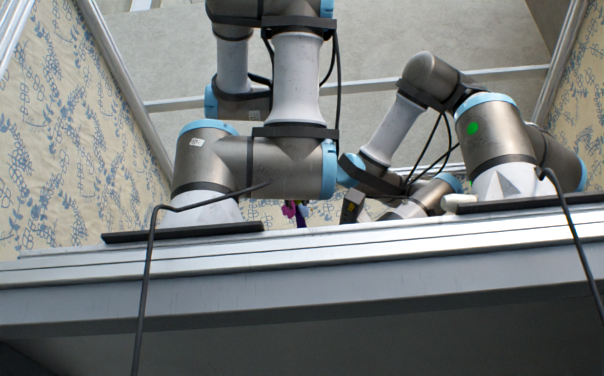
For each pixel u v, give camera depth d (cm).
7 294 59.1
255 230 61.2
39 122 99.7
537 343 84.6
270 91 92.0
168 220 65.9
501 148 69.0
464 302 56.9
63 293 58.6
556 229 56.8
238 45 82.6
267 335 74.9
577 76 135.8
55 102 106.4
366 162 97.5
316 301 55.7
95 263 59.2
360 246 57.8
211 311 56.0
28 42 97.8
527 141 70.8
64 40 112.2
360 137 208.3
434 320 73.3
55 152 104.8
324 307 56.0
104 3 445.8
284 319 58.2
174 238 61.9
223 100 91.5
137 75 241.0
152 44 252.6
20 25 90.0
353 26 246.1
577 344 86.6
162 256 59.1
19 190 91.2
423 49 233.2
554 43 165.1
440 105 95.5
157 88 234.8
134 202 144.7
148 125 153.6
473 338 80.5
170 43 251.6
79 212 112.7
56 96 107.0
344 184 97.8
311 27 76.7
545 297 57.1
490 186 66.3
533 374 100.3
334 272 57.4
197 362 83.7
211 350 79.2
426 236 57.7
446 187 97.0
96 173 122.8
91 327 58.1
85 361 81.7
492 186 66.2
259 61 238.4
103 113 129.6
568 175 77.7
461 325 75.5
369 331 75.5
